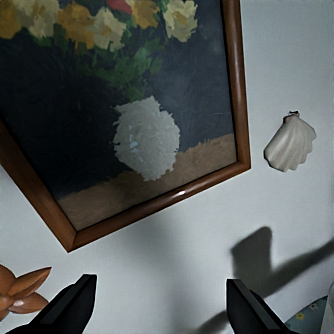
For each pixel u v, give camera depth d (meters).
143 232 0.295
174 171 0.267
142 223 0.288
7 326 0.263
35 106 0.183
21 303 0.242
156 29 0.199
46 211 0.211
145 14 0.190
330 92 0.342
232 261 0.411
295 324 0.394
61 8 0.166
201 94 0.242
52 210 0.214
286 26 0.263
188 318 0.424
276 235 0.441
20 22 0.160
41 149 0.197
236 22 0.216
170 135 0.246
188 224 0.324
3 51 0.162
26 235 0.230
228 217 0.357
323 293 0.699
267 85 0.286
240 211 0.363
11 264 0.236
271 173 0.359
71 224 0.235
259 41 0.256
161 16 0.196
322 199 0.462
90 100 0.199
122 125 0.219
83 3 0.170
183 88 0.231
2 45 0.160
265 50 0.264
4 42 0.160
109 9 0.178
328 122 0.369
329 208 0.491
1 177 0.200
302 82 0.309
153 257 0.321
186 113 0.244
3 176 0.201
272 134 0.325
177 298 0.384
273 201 0.391
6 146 0.178
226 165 0.299
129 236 0.287
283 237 0.456
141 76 0.209
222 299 0.450
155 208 0.264
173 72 0.220
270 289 0.526
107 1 0.176
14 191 0.209
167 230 0.311
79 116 0.200
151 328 0.386
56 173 0.211
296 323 0.395
